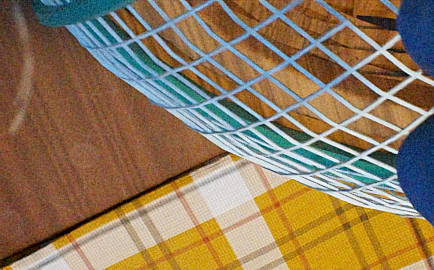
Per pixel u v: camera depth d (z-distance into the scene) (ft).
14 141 1.008
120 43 0.518
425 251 1.104
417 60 0.332
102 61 0.597
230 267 1.085
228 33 0.720
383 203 0.575
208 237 1.064
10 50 0.965
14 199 1.037
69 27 0.586
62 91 0.988
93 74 0.983
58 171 1.027
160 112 1.007
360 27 0.858
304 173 0.571
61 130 1.007
